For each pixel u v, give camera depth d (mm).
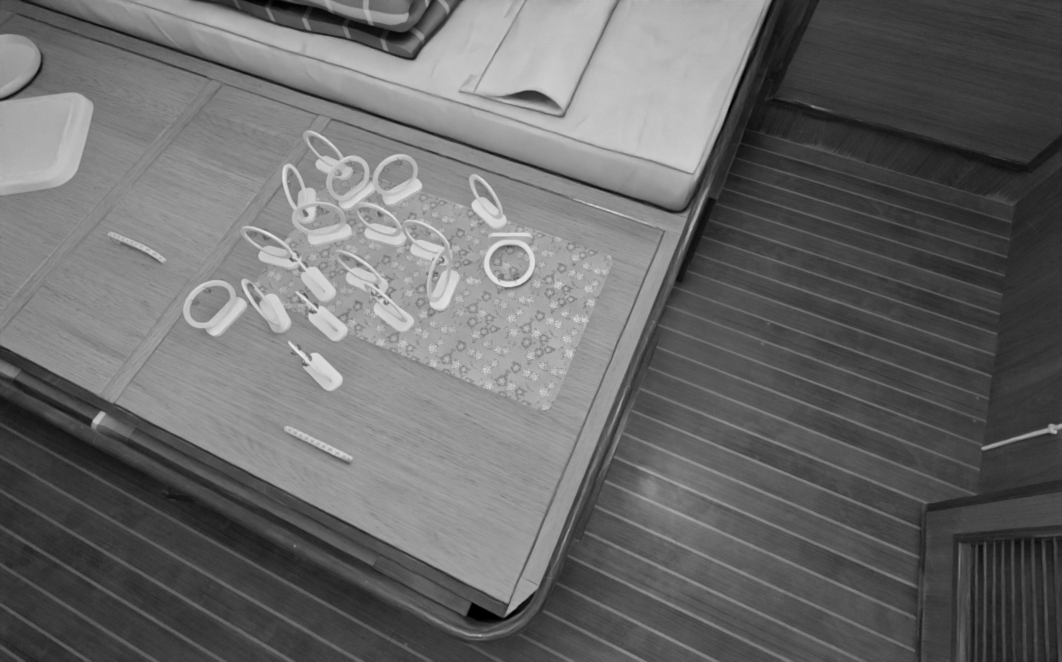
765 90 1539
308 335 944
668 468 1274
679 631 1139
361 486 836
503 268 979
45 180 1091
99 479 1324
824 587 1160
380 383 903
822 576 1169
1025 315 1294
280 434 875
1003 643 897
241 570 1225
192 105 1183
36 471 1339
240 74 1215
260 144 1129
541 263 980
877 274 1455
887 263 1467
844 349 1374
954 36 1218
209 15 1121
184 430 885
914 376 1338
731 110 1023
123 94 1206
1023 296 1329
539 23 1041
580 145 957
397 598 707
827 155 1623
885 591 1152
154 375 927
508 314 941
